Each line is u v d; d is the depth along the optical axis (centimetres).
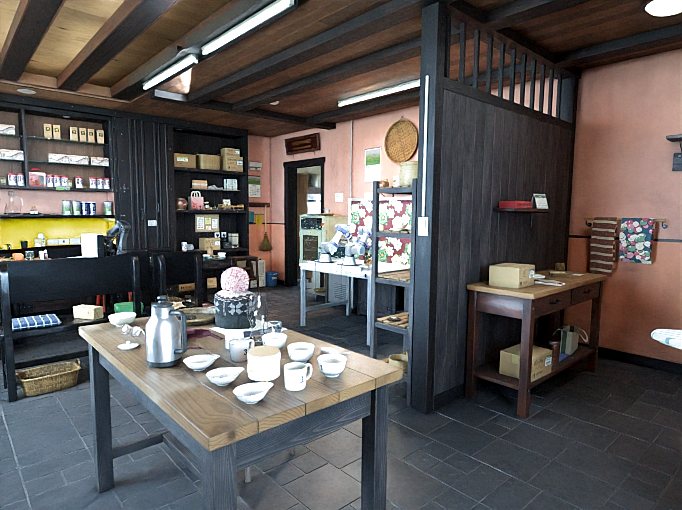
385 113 570.0
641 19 292.4
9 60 390.8
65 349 406.4
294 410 118.0
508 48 325.7
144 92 494.3
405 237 287.1
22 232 542.9
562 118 402.5
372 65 366.4
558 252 399.4
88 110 547.1
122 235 439.4
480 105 293.9
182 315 144.7
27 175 515.9
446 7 261.6
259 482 209.1
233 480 111.4
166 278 363.2
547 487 207.2
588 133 394.5
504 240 330.8
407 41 330.8
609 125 381.8
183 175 670.3
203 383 133.9
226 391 128.1
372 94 474.2
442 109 266.0
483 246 311.1
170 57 369.6
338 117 568.2
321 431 133.4
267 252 784.5
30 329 307.1
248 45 343.8
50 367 328.4
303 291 485.1
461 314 299.1
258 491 202.4
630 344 380.3
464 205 290.7
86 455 231.0
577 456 233.9
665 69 350.4
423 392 280.9
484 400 303.0
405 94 474.5
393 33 318.5
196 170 647.8
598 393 316.4
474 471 219.5
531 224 356.4
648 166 362.7
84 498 196.5
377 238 307.6
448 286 286.3
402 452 236.4
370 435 148.6
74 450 235.6
